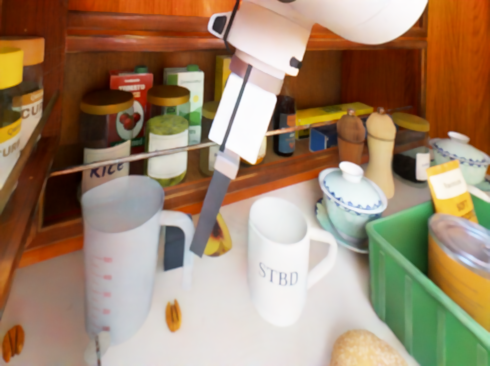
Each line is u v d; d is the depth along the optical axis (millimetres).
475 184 539
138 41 390
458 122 679
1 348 261
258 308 305
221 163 259
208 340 278
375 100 886
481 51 645
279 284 290
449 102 698
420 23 733
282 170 508
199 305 310
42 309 296
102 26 368
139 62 682
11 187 143
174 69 660
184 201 421
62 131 607
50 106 251
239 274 349
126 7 410
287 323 294
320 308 315
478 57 649
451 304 240
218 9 480
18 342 260
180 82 623
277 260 291
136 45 388
